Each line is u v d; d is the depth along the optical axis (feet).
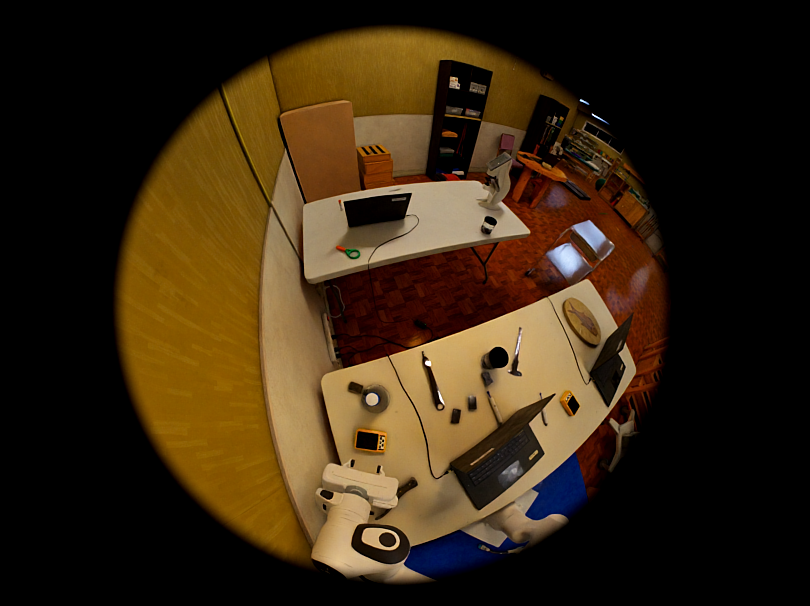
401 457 1.778
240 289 1.316
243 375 1.052
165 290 0.566
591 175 16.883
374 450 1.747
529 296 5.635
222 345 0.937
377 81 4.733
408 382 2.204
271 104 2.752
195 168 0.774
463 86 5.030
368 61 3.890
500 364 2.007
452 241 3.369
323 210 3.830
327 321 4.113
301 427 1.508
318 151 4.438
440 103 5.697
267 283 1.833
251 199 1.768
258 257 1.780
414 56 3.941
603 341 2.383
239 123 1.374
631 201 8.800
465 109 5.799
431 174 8.978
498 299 5.553
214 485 0.431
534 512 1.716
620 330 1.949
